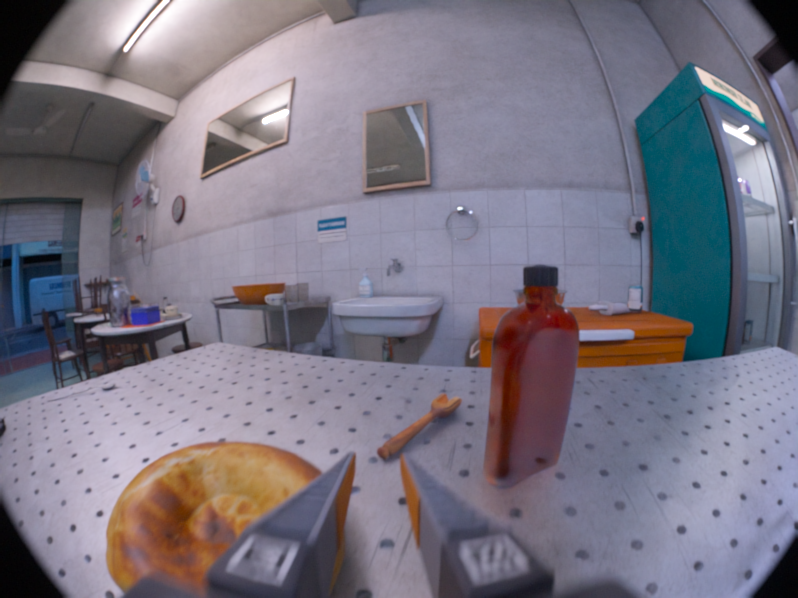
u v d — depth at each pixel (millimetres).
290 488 170
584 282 1187
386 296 1453
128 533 67
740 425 150
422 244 1389
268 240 1659
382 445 293
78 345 1799
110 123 1561
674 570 54
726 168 419
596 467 207
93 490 99
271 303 1205
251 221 1695
